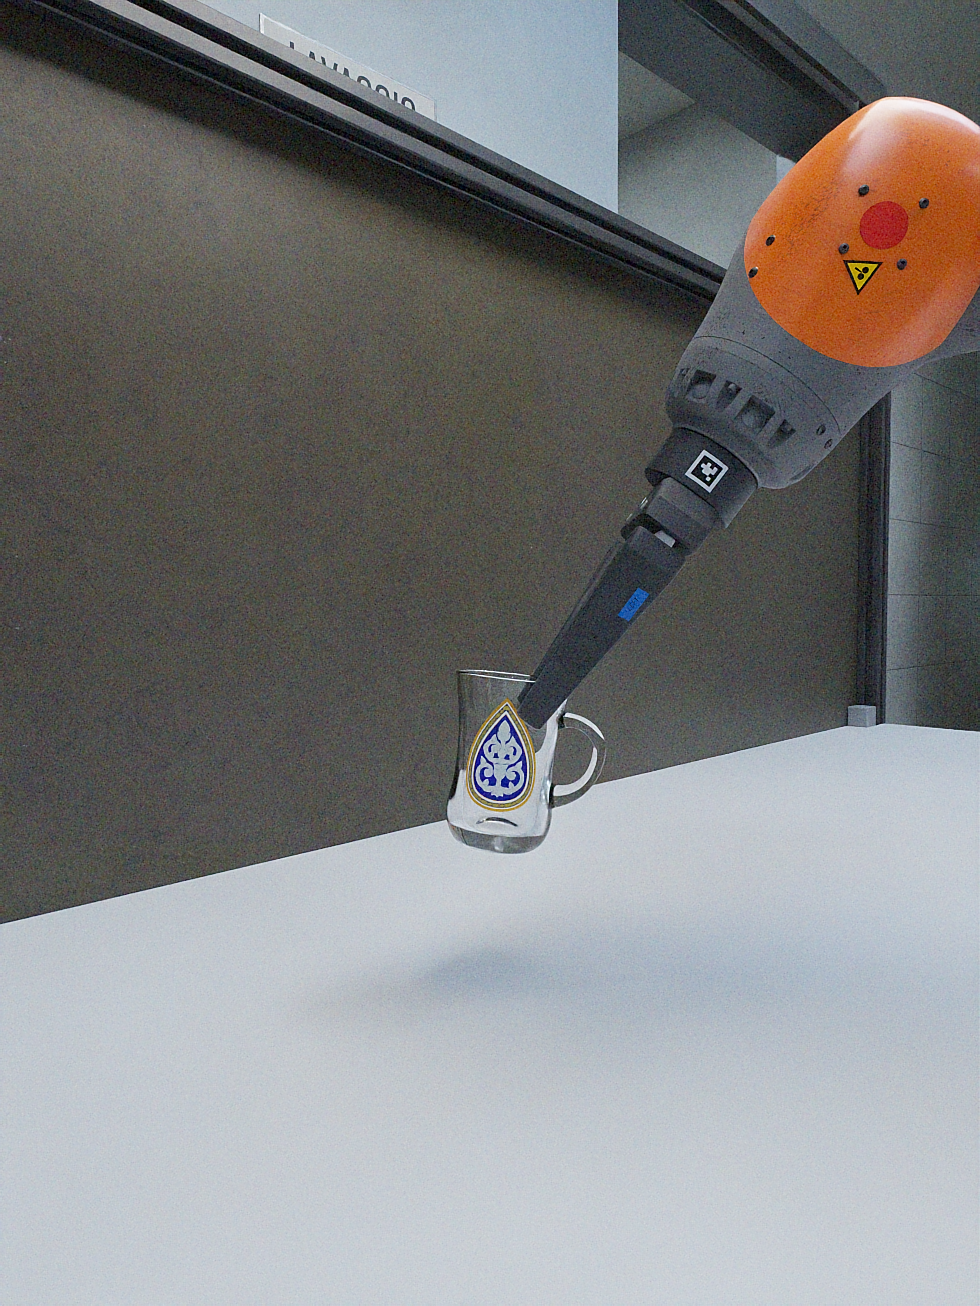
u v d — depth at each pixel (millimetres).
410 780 891
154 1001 502
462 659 936
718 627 1297
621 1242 310
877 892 684
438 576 908
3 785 626
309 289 789
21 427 626
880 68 2189
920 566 2457
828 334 458
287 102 734
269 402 765
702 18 1670
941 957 558
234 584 747
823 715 1554
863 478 1622
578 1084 413
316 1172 349
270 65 721
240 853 759
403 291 864
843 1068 425
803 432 475
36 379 632
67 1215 326
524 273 983
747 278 480
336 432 814
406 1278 294
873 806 975
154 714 701
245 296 745
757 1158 357
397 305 859
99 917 640
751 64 1800
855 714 1610
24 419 628
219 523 735
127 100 671
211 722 736
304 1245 310
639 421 1144
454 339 913
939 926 612
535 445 1005
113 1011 490
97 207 658
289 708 789
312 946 582
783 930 606
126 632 684
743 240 506
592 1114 388
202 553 726
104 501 669
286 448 778
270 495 768
